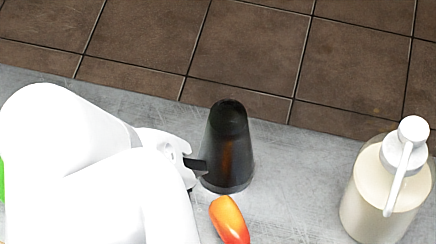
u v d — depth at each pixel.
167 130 1.104
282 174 1.073
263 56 2.224
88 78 2.173
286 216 1.042
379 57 2.233
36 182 0.573
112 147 0.629
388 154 0.882
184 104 1.126
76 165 0.589
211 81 2.180
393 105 2.152
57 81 1.141
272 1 2.325
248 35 2.260
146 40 2.243
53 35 2.246
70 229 0.547
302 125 2.113
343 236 1.029
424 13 2.319
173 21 2.280
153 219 0.516
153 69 2.196
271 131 1.107
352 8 2.320
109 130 0.627
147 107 1.122
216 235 1.026
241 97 2.153
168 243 0.510
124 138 0.654
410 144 0.840
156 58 2.212
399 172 0.823
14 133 0.580
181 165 0.742
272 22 2.286
